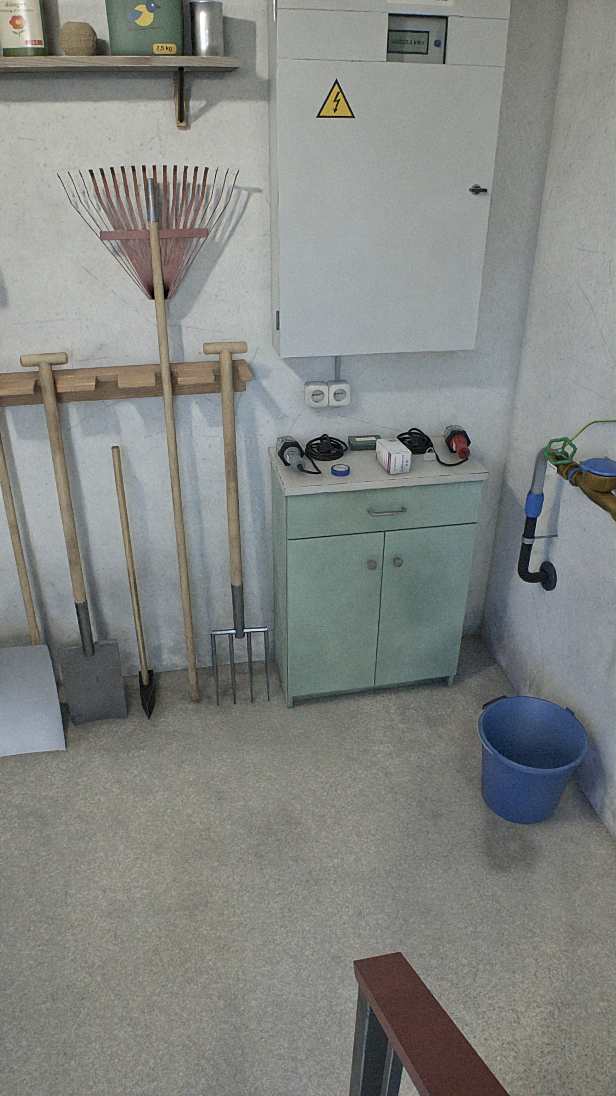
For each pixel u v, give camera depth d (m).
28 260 1.879
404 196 1.850
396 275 1.946
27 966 1.681
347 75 1.688
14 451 2.122
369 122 1.748
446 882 1.891
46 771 2.207
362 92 1.712
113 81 1.718
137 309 1.994
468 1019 1.588
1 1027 1.558
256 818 2.067
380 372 2.222
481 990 1.644
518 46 1.845
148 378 1.956
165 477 2.255
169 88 1.749
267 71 1.771
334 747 2.307
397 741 2.331
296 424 2.253
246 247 1.970
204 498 2.316
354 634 2.334
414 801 2.122
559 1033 1.558
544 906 1.828
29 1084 1.460
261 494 2.348
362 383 2.228
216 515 2.354
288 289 1.911
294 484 2.037
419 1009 0.520
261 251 1.982
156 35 1.581
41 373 1.925
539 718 2.141
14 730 2.264
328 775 2.207
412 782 2.185
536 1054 1.521
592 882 1.887
